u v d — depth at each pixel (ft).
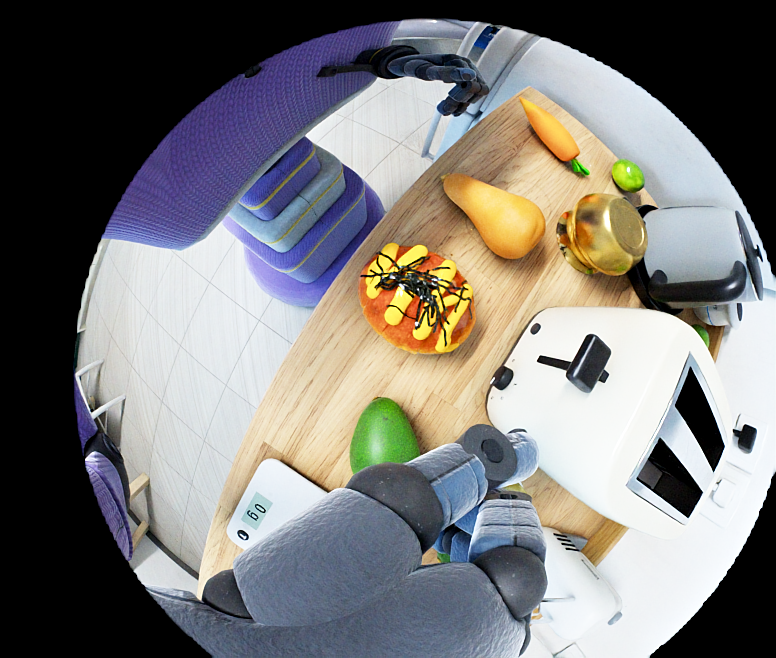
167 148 0.288
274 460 0.932
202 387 3.519
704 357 0.498
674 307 1.042
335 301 0.937
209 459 3.692
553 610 0.796
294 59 0.352
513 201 0.782
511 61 0.804
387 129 3.333
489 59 0.838
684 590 0.602
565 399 0.646
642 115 0.623
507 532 0.197
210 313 3.381
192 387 3.483
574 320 0.771
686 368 0.481
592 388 0.542
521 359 0.927
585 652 0.797
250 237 2.054
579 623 0.662
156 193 0.396
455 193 0.861
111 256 2.497
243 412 3.700
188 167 0.462
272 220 1.727
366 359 0.986
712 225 0.569
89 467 0.186
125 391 3.153
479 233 0.976
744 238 0.402
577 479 0.548
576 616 0.692
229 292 3.396
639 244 0.781
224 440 3.701
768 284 0.587
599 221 0.772
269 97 0.481
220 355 3.511
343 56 0.487
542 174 0.970
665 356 0.467
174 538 3.719
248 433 0.953
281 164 1.347
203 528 3.825
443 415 1.063
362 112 3.192
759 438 0.622
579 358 0.535
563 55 0.505
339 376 0.980
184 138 0.333
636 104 0.568
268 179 1.352
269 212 1.619
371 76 0.775
